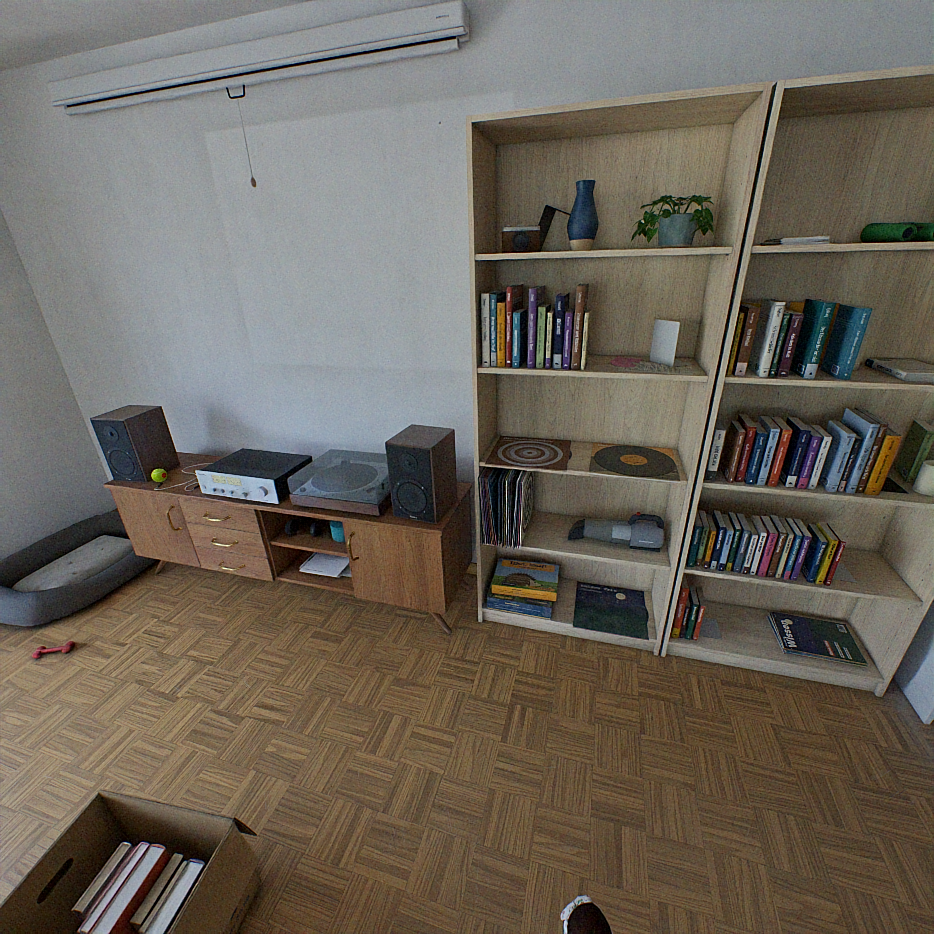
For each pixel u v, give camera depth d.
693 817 1.351
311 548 2.051
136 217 2.134
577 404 1.878
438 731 1.626
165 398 2.559
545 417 1.940
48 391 2.627
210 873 1.020
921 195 1.326
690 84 1.396
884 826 1.310
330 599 2.289
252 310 2.165
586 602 2.087
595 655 1.921
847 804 1.367
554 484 2.059
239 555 2.165
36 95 2.020
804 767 1.472
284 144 1.809
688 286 1.593
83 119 2.004
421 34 1.454
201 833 1.164
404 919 1.155
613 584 2.191
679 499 1.691
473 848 1.295
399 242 1.842
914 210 1.344
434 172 1.700
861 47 1.260
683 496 1.624
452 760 1.529
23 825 1.370
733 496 1.853
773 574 1.650
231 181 1.933
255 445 2.514
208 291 2.190
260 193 1.919
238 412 2.450
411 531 1.788
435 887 1.215
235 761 1.543
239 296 2.154
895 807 1.354
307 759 1.544
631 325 1.697
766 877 1.212
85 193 2.158
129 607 2.269
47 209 2.257
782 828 1.316
